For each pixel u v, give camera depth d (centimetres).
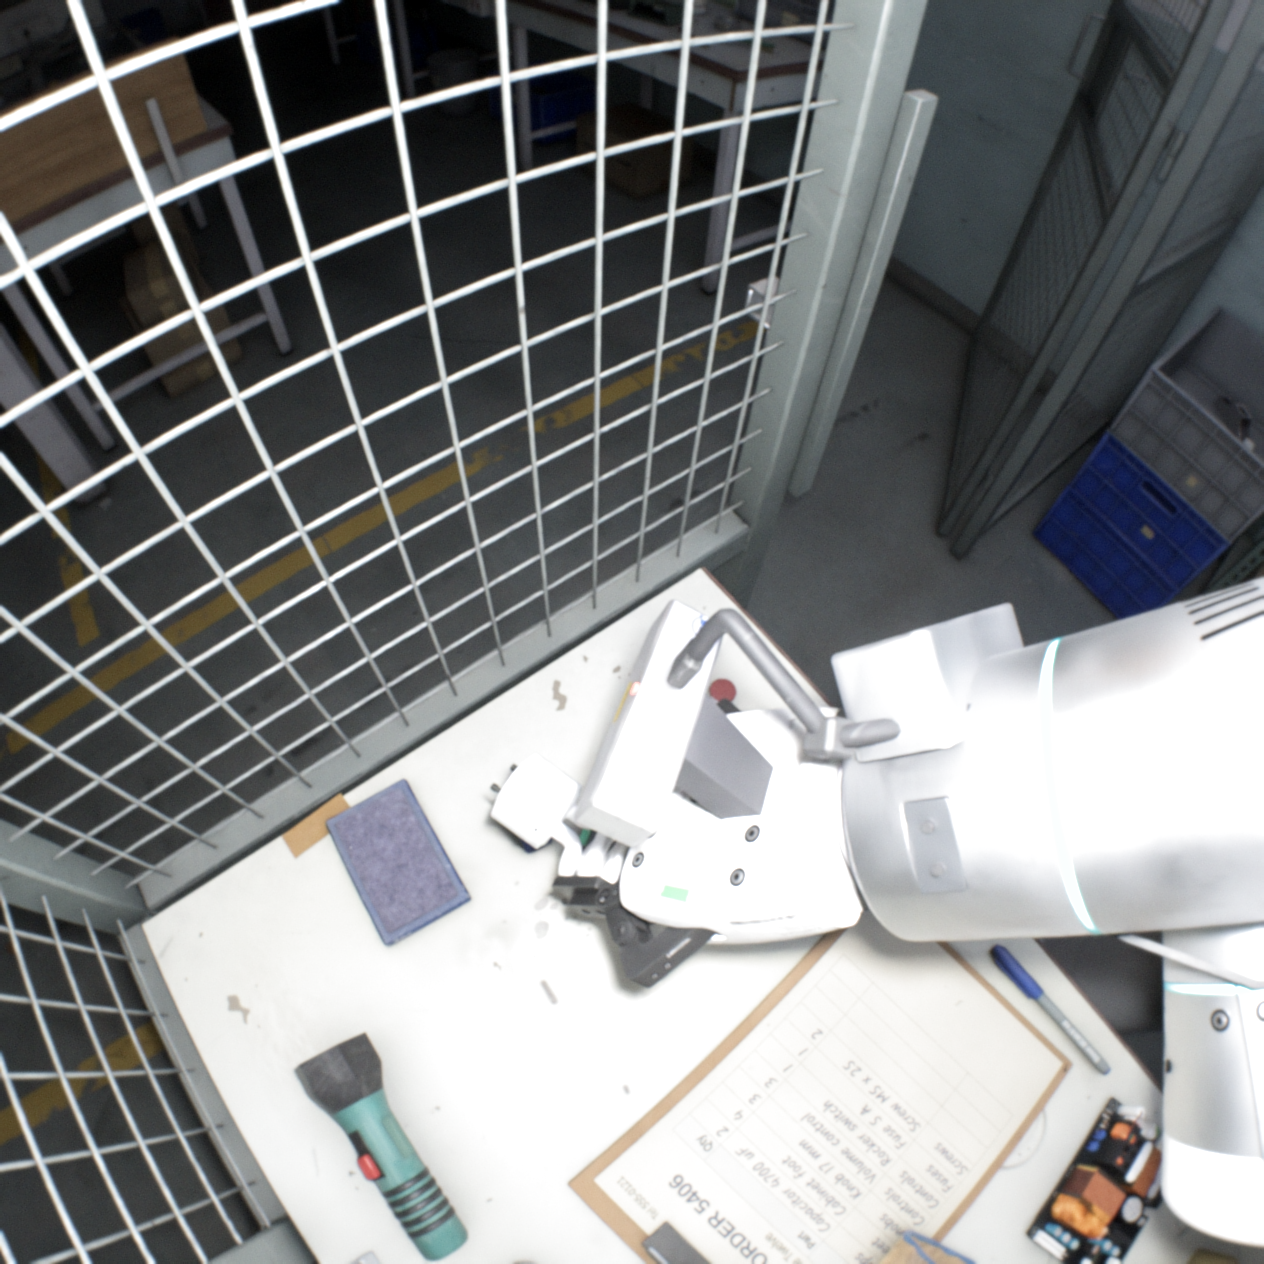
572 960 49.3
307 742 150.9
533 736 57.9
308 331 221.5
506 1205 40.3
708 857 28.4
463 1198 40.4
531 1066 45.4
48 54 223.2
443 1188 40.7
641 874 30.7
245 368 212.7
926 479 192.6
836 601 171.5
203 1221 100.2
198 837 52.2
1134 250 98.5
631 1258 38.6
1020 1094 43.1
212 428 199.0
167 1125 108.9
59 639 161.9
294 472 189.6
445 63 286.7
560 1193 40.9
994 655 23.4
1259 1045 16.1
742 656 61.8
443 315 224.4
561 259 241.6
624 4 194.0
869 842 21.8
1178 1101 18.6
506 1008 47.4
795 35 179.9
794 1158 41.7
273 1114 42.4
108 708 152.9
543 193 268.0
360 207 264.7
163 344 190.9
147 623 34.5
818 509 185.6
